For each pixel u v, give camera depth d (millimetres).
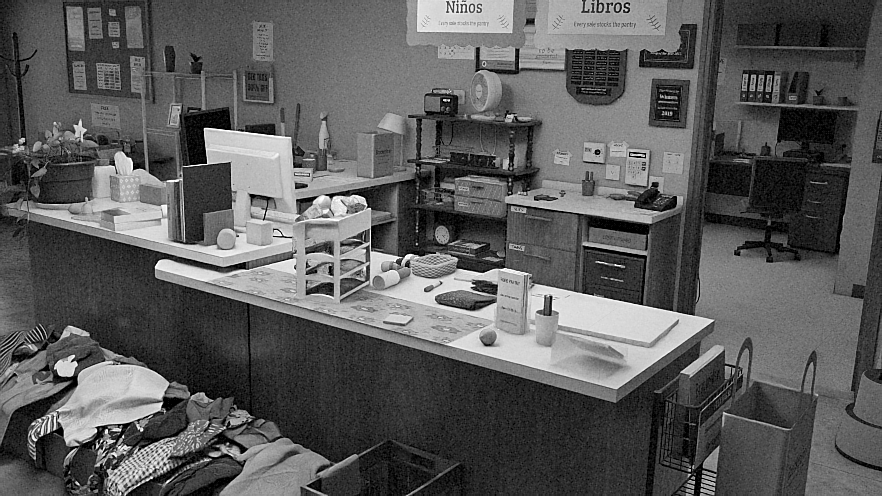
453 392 2916
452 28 2747
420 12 2808
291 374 3372
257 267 3467
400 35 5728
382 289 3173
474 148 5473
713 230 8689
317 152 5626
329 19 6060
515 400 2774
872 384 3763
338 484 2867
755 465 2346
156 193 4285
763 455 2328
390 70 5826
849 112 8144
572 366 2463
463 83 5507
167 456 3150
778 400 2587
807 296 6397
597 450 2629
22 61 8400
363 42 5919
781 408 2587
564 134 5156
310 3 6136
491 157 5169
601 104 4986
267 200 3710
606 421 2593
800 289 6583
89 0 7582
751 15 8508
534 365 2463
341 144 6194
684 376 2435
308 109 6322
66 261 4167
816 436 4050
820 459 3821
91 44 7688
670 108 4727
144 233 3681
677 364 2773
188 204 3440
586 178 5012
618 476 2499
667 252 4732
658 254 4626
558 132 5176
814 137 8101
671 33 2345
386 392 3095
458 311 2947
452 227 5576
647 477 2457
